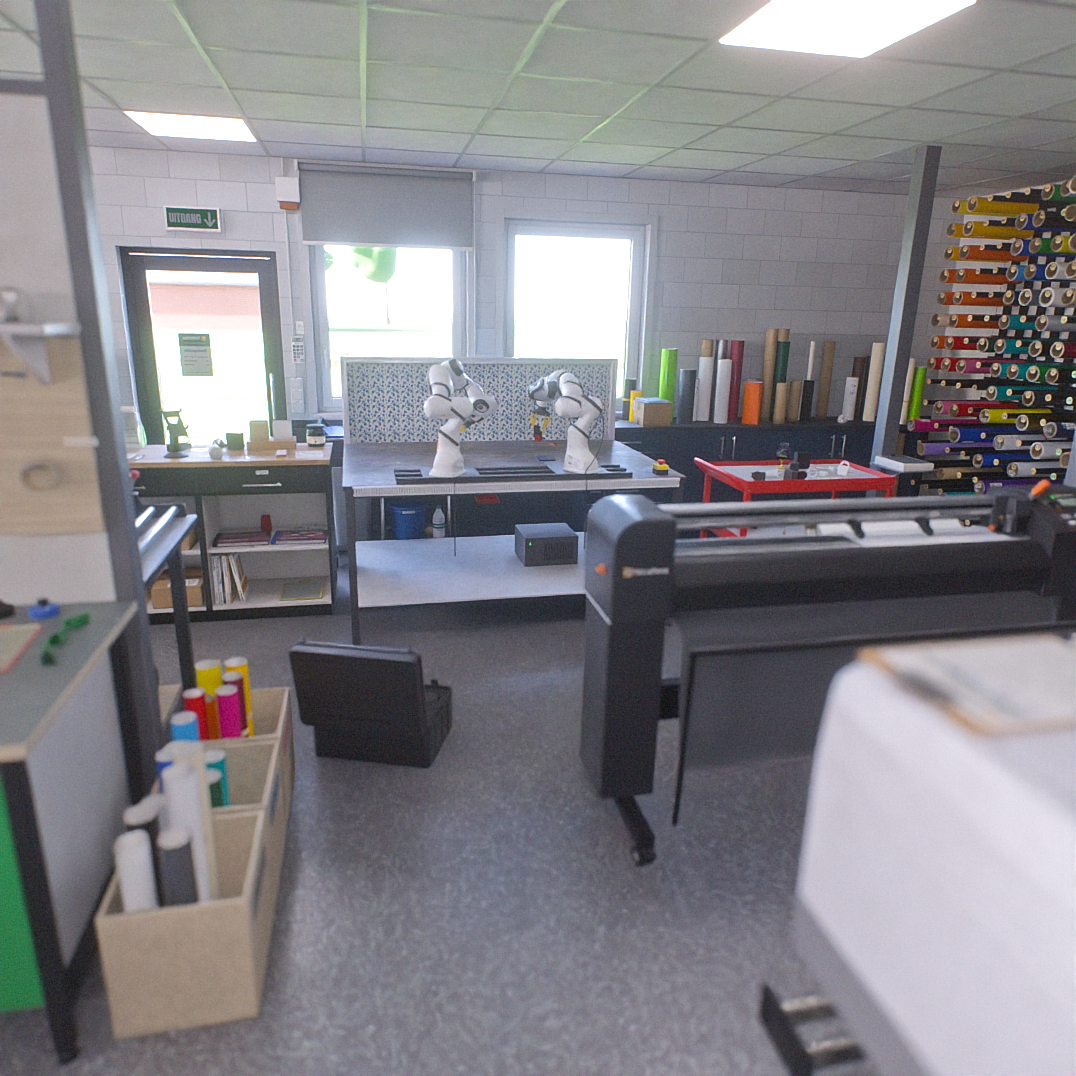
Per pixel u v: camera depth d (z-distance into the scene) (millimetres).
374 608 4738
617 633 2540
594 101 3583
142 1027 1949
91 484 2271
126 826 1961
